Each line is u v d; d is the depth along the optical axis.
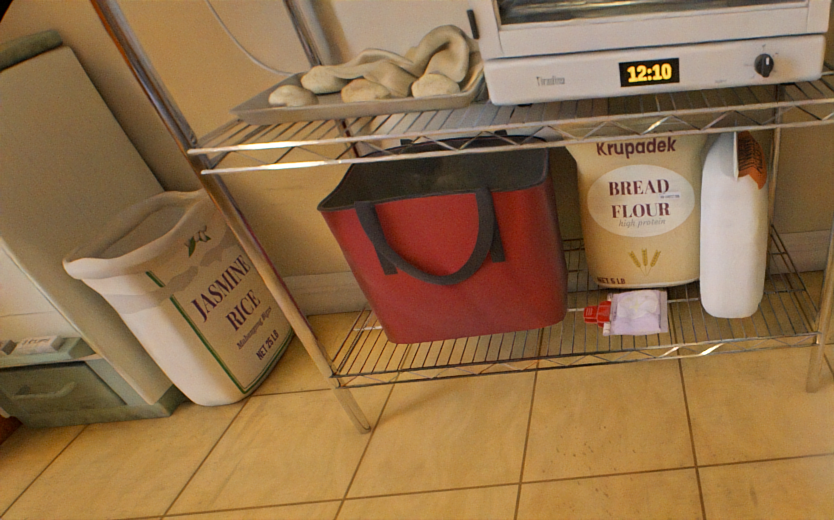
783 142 1.192
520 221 0.868
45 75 0.915
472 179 1.093
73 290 0.938
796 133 1.181
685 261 1.053
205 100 1.056
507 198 0.845
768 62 0.691
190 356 1.031
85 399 1.050
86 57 0.995
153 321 0.976
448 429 1.041
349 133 1.077
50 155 0.917
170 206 1.108
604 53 0.696
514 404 1.084
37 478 1.003
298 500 0.932
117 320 1.011
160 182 1.150
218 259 1.083
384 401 1.112
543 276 0.941
